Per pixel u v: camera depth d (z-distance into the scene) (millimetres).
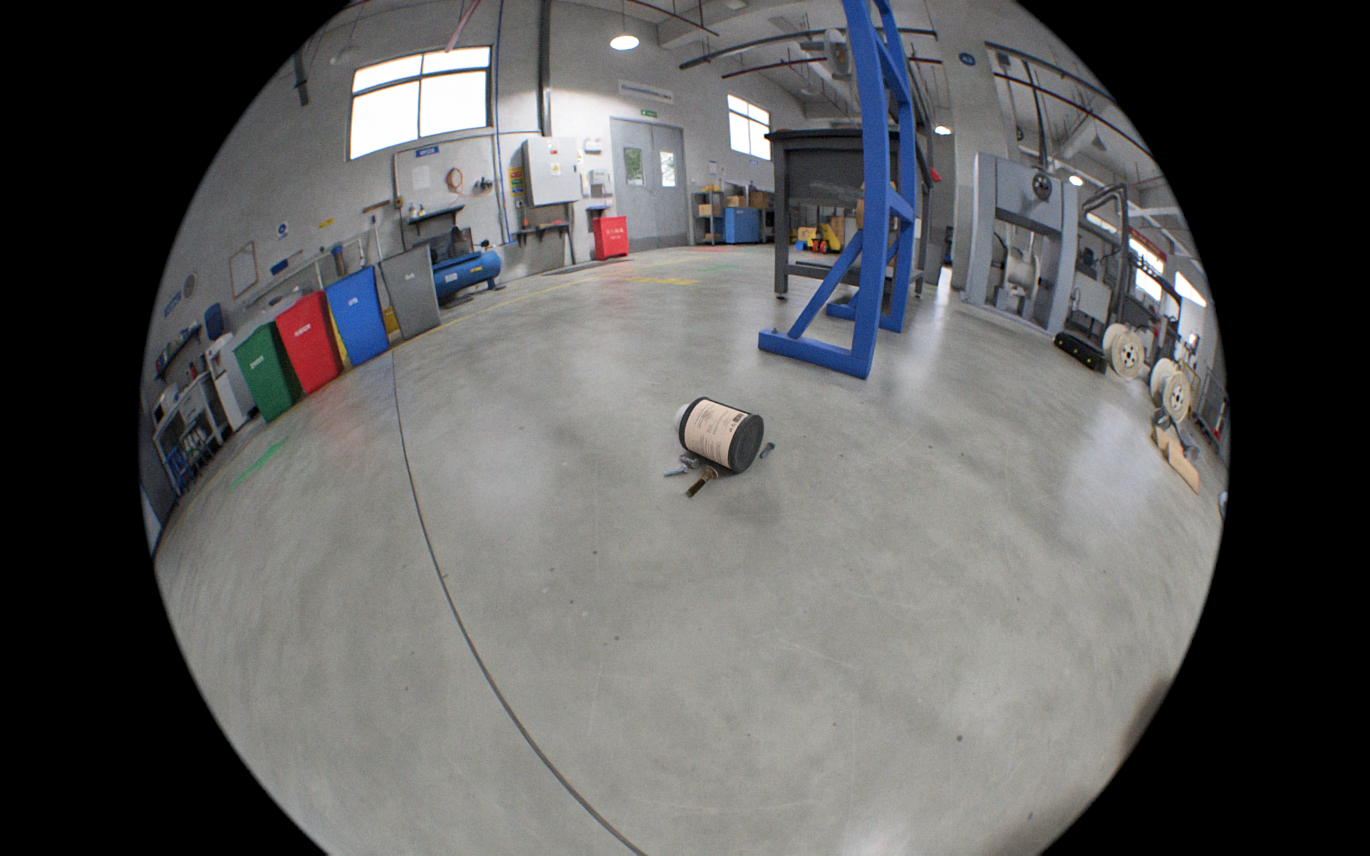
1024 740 105
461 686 237
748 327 1100
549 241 3778
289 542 345
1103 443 437
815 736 202
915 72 2736
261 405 918
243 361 705
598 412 679
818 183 691
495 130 2467
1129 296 930
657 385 763
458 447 605
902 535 375
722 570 367
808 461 514
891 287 1085
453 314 2196
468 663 261
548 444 595
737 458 475
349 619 264
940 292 2122
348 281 1229
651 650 291
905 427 573
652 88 3481
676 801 165
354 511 442
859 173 948
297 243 1339
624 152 3860
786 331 1057
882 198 501
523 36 1740
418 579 344
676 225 5204
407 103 1497
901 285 971
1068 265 1032
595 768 189
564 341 1111
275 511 410
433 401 814
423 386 930
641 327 1164
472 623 303
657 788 175
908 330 1110
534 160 2914
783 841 121
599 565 380
